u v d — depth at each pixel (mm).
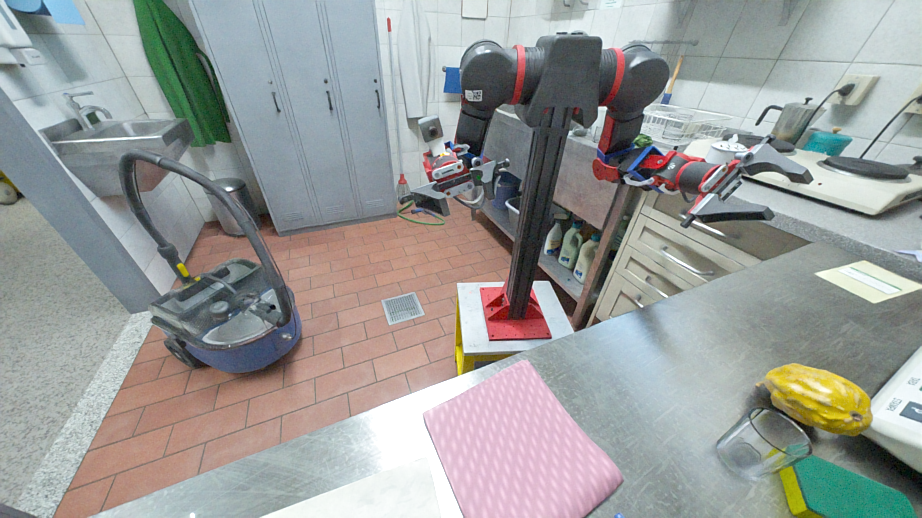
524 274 867
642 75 565
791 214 730
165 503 266
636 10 1526
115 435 1106
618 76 564
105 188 1351
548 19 2067
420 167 2836
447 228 2400
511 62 544
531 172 706
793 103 1012
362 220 2411
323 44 1710
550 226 1908
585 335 432
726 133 1270
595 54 537
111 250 1390
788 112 1015
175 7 1721
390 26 2011
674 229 1021
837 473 278
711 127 1314
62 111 1288
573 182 1330
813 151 986
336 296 1730
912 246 622
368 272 1916
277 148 1899
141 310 1587
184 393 1243
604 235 1253
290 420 1163
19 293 1683
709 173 492
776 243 793
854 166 777
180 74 1803
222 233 2246
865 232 665
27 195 1184
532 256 830
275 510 264
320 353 1416
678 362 399
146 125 1521
